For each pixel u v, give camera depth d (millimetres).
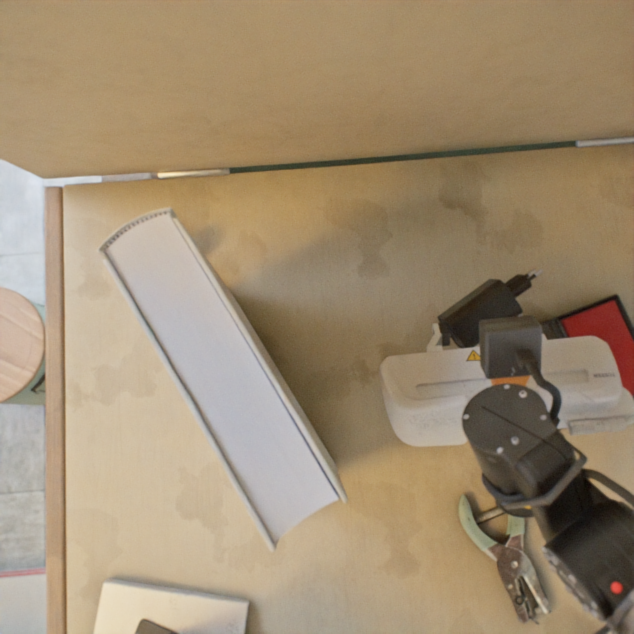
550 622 637
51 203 705
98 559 646
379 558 646
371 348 681
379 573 644
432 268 695
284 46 395
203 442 664
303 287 691
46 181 1705
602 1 368
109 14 338
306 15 356
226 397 398
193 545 648
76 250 697
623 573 387
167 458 662
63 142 566
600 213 706
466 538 650
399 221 704
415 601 640
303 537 649
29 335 1377
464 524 640
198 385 398
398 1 348
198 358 401
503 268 695
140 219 414
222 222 703
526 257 697
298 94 484
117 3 327
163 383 674
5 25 341
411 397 524
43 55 382
